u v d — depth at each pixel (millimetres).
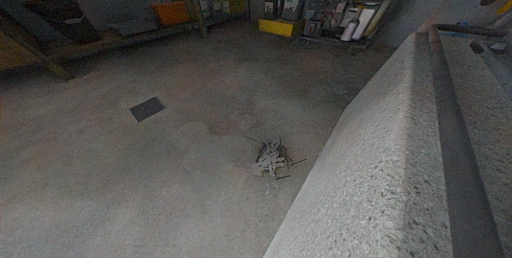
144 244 364
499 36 309
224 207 420
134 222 397
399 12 1163
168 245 362
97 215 411
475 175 88
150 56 1241
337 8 1033
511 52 258
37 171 508
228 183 468
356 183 160
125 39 1079
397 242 87
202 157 538
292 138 594
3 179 490
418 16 1112
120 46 1412
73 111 737
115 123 671
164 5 1239
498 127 149
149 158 538
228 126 647
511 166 119
